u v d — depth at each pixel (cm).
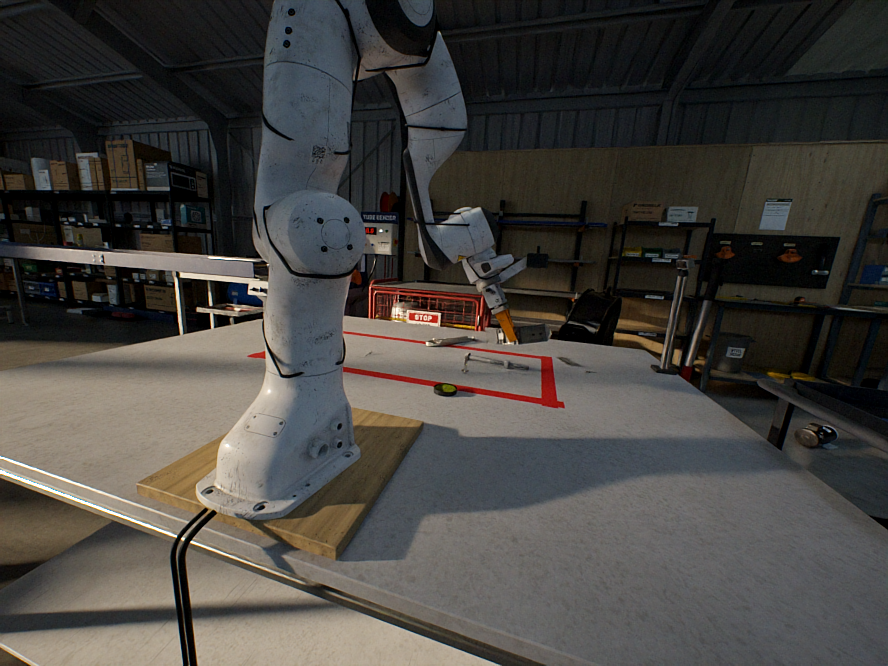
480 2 290.2
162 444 54.1
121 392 71.8
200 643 73.8
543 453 58.0
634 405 81.1
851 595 34.9
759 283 333.8
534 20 297.9
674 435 67.2
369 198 458.8
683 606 32.7
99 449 51.8
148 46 385.8
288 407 44.0
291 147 40.6
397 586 33.0
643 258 318.7
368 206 461.3
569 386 91.5
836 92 309.9
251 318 496.1
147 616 78.6
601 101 365.9
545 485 49.6
